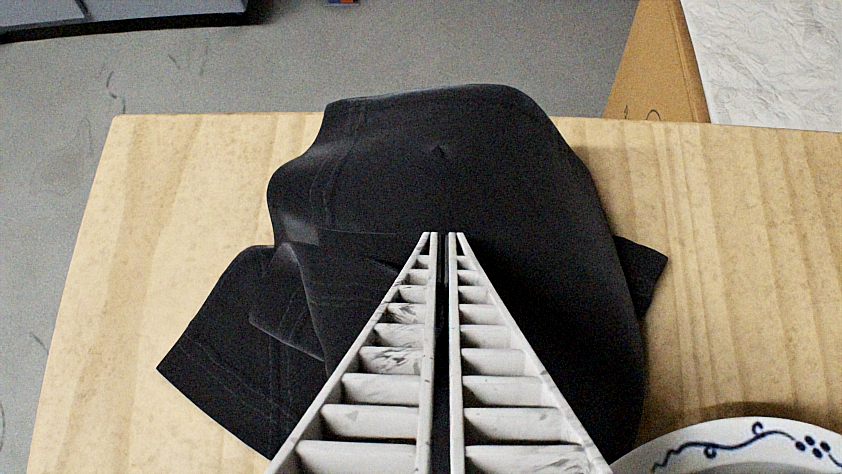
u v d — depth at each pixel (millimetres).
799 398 214
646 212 249
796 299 230
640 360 200
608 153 262
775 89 533
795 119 519
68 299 247
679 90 577
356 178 193
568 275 194
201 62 1459
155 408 226
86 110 1425
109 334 240
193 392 226
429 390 103
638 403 196
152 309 243
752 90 534
